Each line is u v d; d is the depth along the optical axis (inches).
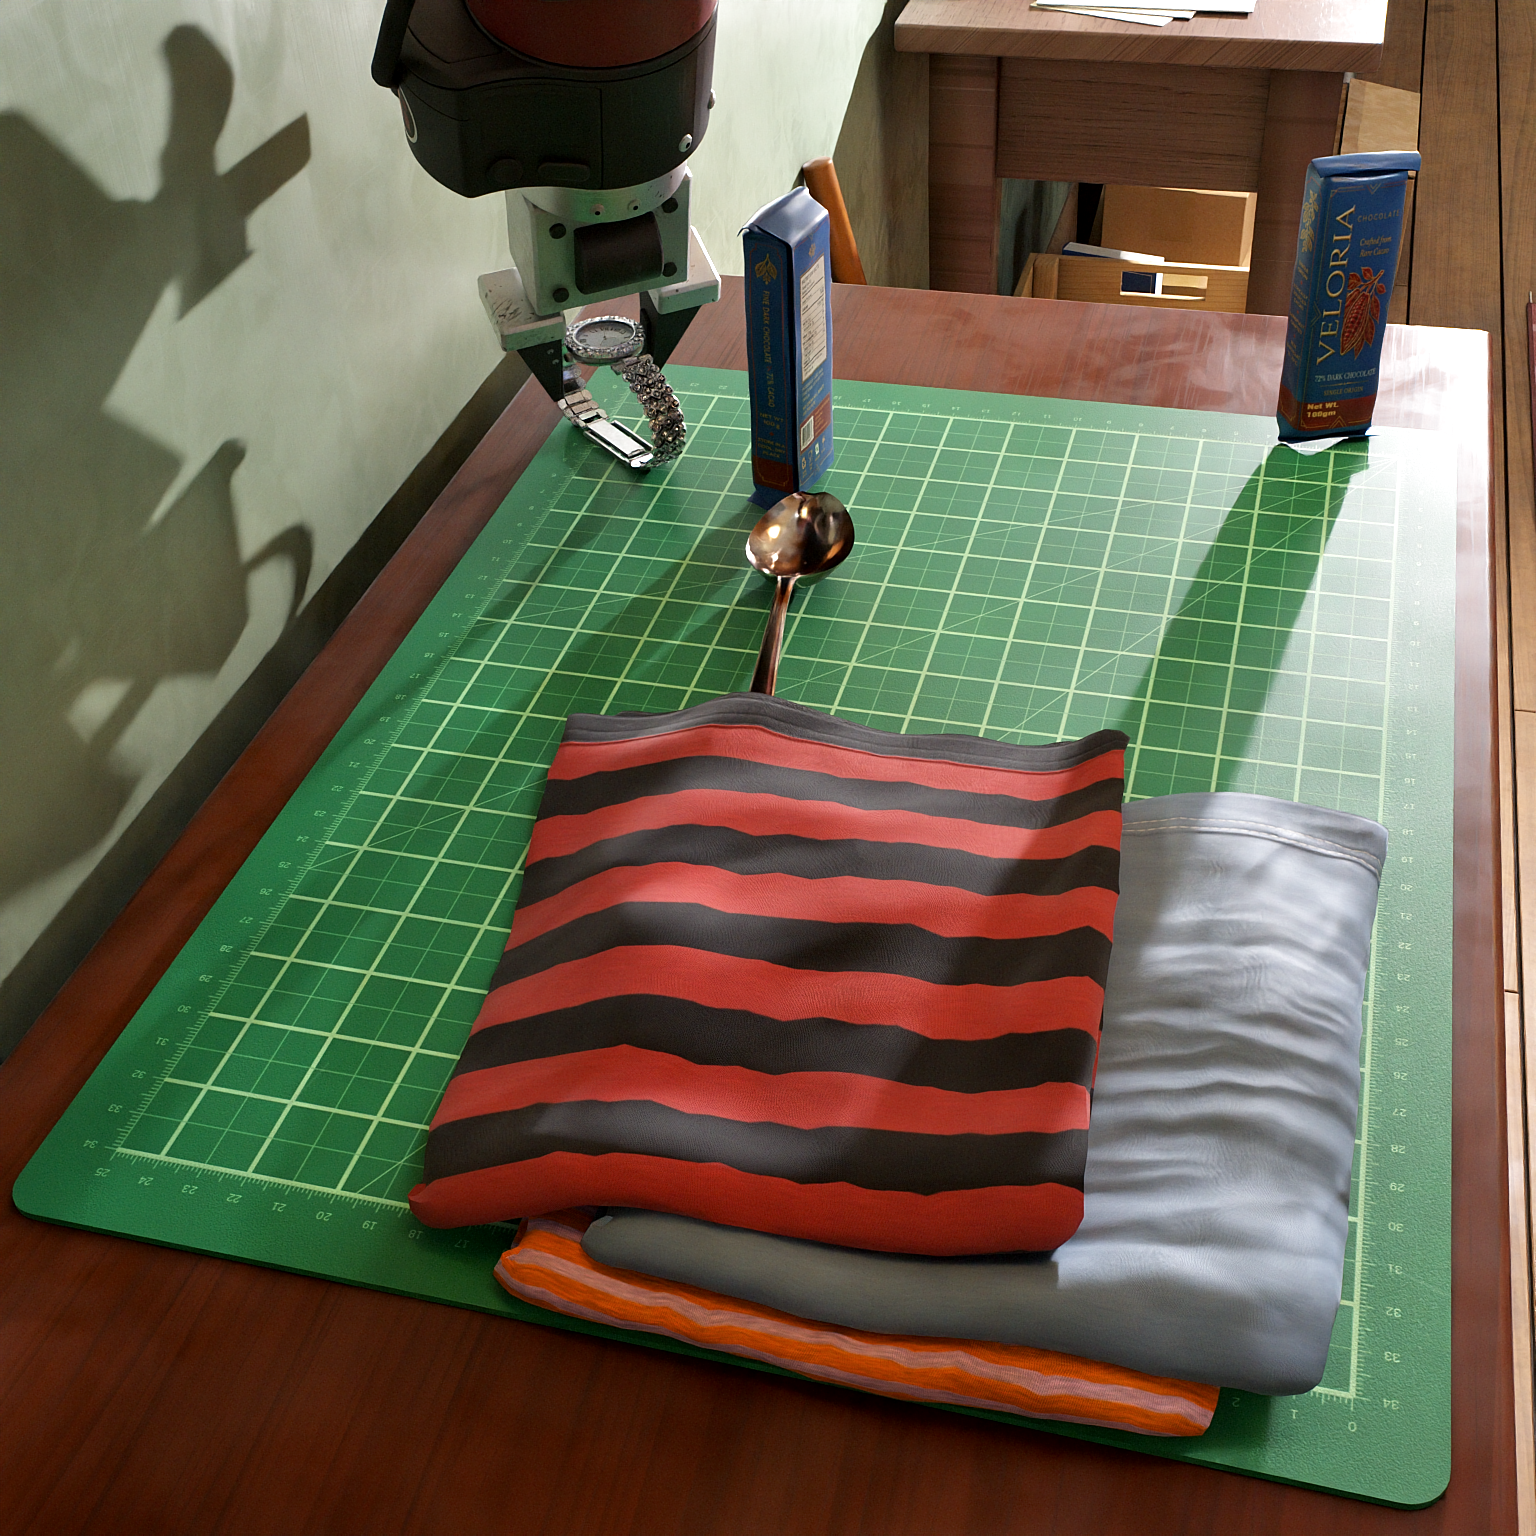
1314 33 56.61
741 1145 18.59
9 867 23.06
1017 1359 17.43
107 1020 22.19
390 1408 18.12
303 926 23.11
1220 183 60.90
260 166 26.41
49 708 23.40
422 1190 19.31
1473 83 137.77
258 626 27.96
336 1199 19.92
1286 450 30.65
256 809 25.01
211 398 25.96
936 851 22.08
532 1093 19.55
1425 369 32.67
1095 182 61.92
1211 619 27.18
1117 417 31.70
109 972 22.79
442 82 24.33
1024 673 26.39
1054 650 26.77
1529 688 83.76
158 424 24.84
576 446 31.75
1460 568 28.06
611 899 21.68
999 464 30.71
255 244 26.54
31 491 22.52
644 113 25.16
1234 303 81.83
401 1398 18.19
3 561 22.19
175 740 26.21
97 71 22.71
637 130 25.36
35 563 22.77
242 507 27.10
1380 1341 18.10
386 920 23.13
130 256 23.79
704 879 21.76
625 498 30.41
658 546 29.29
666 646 27.25
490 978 22.29
